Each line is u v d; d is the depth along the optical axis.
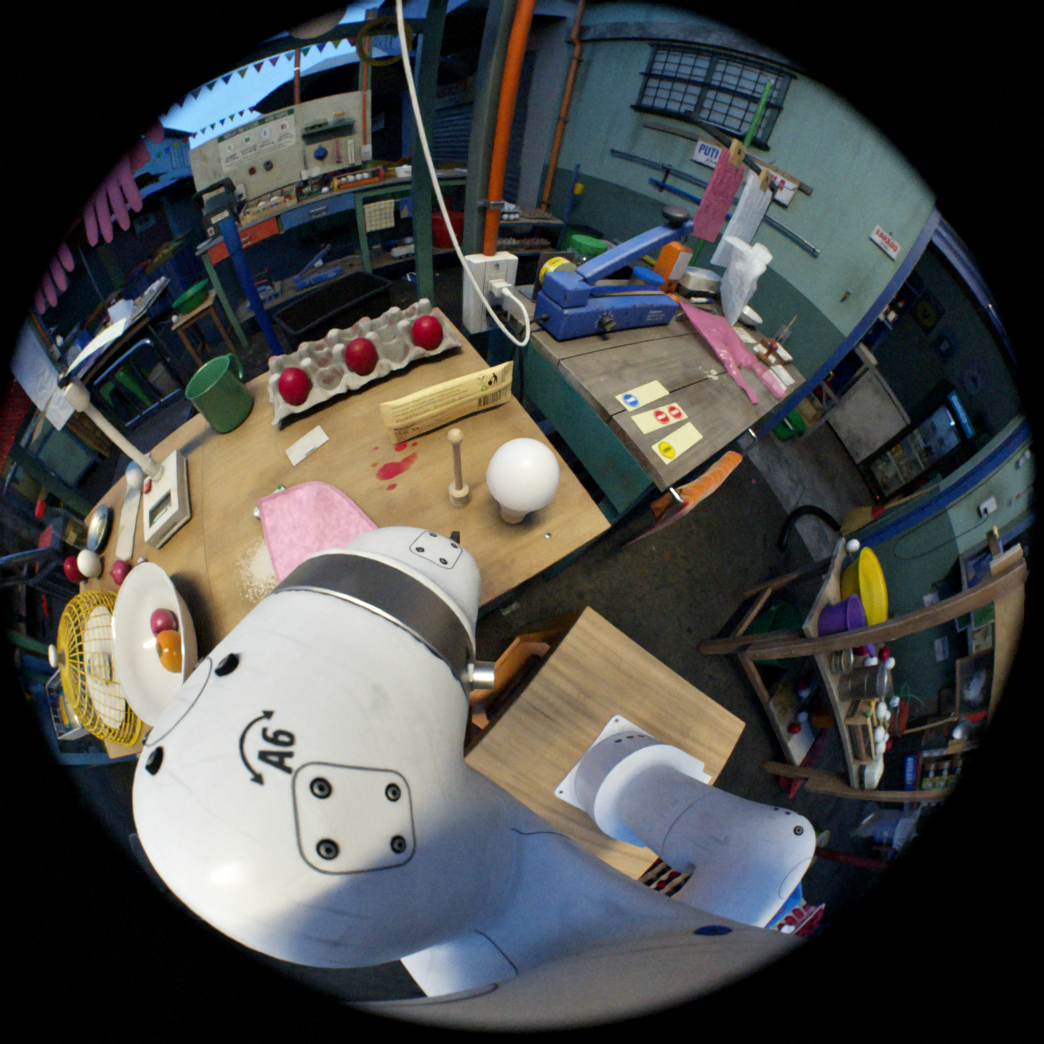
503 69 0.094
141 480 0.227
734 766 0.756
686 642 0.988
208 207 0.585
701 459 0.388
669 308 0.498
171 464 0.248
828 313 0.824
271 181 0.753
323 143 0.721
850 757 0.311
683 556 1.141
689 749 0.292
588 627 0.359
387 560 0.087
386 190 1.083
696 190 0.998
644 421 0.400
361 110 0.618
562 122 1.161
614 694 0.324
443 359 0.405
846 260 0.548
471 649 0.093
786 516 1.331
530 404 1.372
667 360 0.486
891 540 0.869
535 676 0.328
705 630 1.014
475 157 0.217
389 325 0.387
